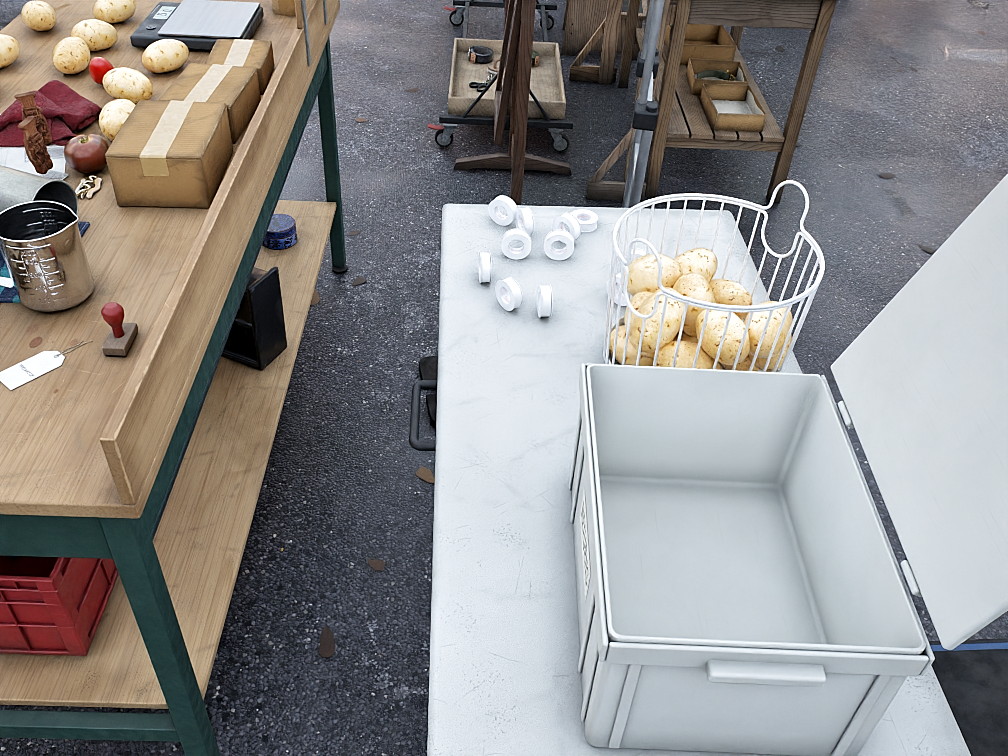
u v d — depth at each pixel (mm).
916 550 905
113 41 2088
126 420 1036
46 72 1990
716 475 1267
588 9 4275
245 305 2069
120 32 2183
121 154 1519
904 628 889
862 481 1009
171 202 1578
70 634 1513
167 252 1482
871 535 974
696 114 3362
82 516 1089
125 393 1061
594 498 976
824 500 1111
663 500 1247
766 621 1105
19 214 1328
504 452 1311
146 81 1866
